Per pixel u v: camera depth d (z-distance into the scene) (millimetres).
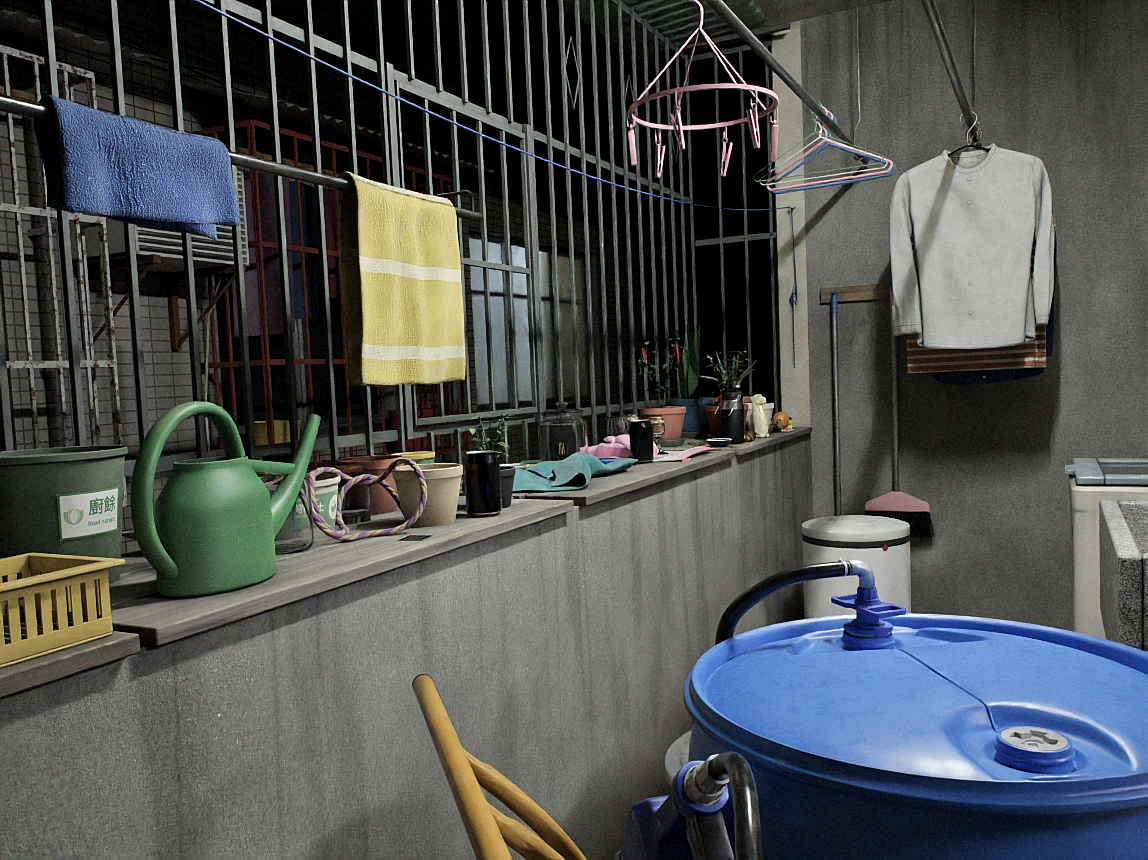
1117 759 765
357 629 1334
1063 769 757
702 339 9305
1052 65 3382
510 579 1712
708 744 907
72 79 3424
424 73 5811
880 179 3672
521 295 7135
